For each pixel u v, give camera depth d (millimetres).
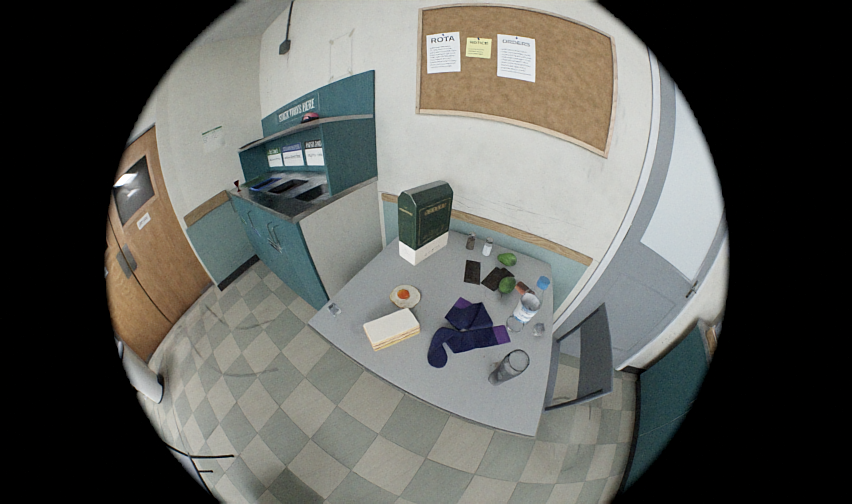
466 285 682
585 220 615
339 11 371
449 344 496
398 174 974
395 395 962
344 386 976
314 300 1193
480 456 640
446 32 394
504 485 449
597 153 427
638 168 338
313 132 1022
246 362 936
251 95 936
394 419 843
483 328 541
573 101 370
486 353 480
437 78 565
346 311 581
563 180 590
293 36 523
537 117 493
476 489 464
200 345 868
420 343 509
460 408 365
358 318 564
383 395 957
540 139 551
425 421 839
